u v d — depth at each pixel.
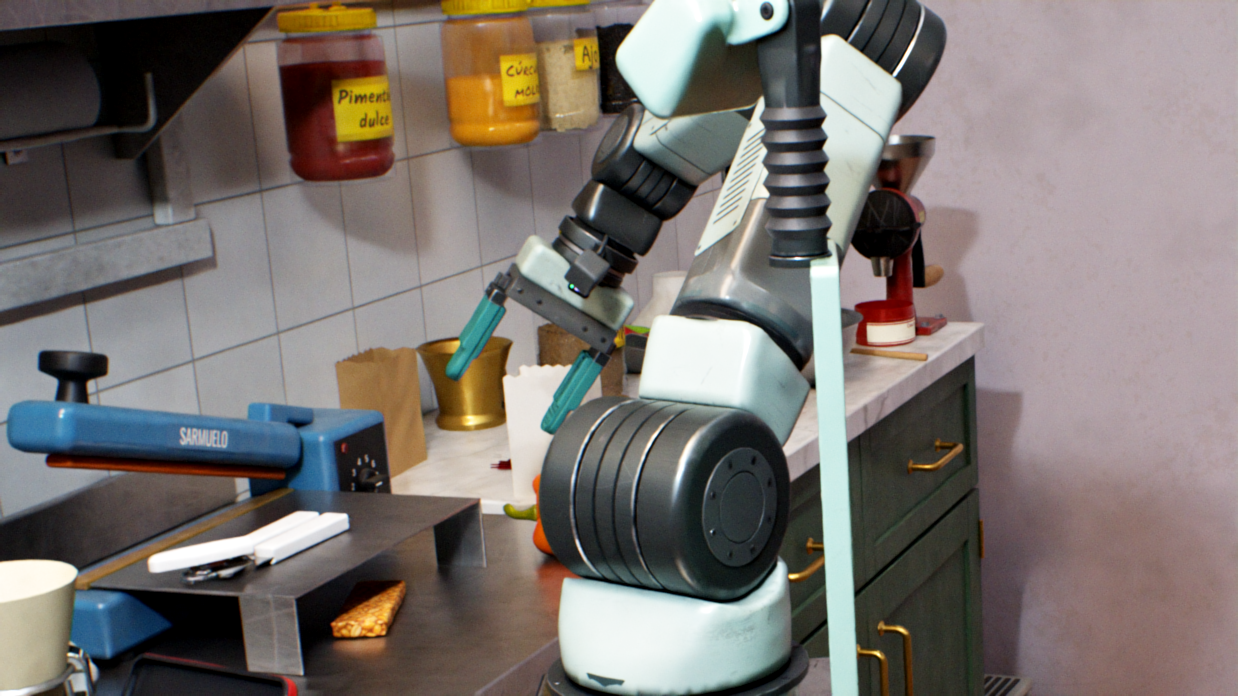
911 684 2.728
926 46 1.468
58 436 1.683
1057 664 3.752
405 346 2.574
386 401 2.304
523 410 2.193
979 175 3.555
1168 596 3.653
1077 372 3.595
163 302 2.143
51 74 1.800
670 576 1.291
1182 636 3.665
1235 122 3.401
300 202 2.355
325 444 1.996
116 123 1.889
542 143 2.872
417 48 2.565
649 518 1.275
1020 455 3.667
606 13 3.031
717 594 1.305
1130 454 3.605
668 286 3.058
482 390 2.517
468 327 1.784
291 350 2.353
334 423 2.031
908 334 2.917
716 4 1.141
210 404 2.223
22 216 1.948
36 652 1.302
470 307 2.715
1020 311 3.597
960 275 3.613
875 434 2.666
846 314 2.736
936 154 3.568
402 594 1.877
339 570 1.748
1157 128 3.442
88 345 2.041
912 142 2.881
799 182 1.160
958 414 3.023
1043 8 3.446
